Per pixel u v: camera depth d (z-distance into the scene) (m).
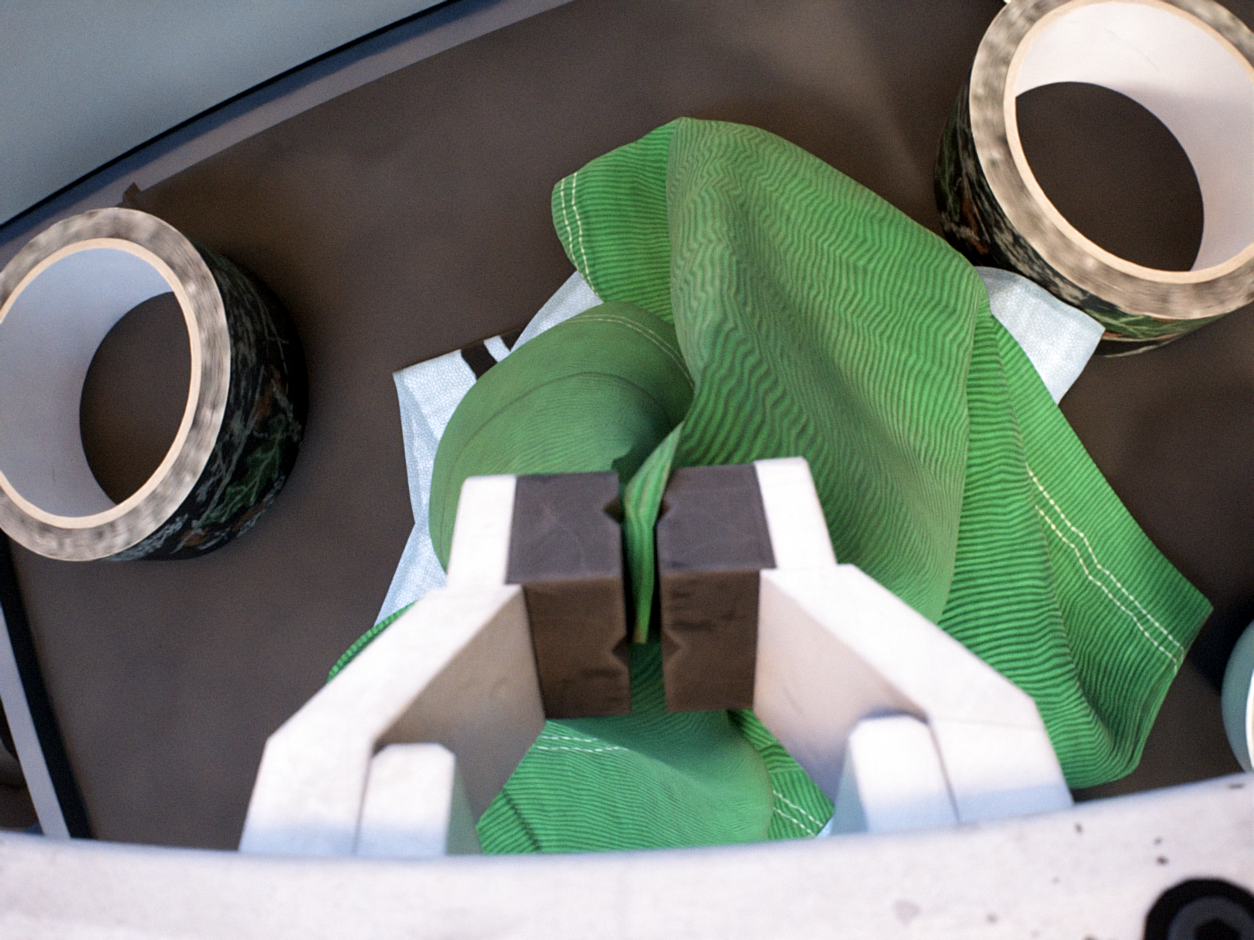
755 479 0.089
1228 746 0.259
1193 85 0.249
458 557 0.082
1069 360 0.242
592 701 0.088
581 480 0.090
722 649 0.085
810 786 0.262
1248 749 0.212
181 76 0.276
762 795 0.193
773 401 0.119
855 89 0.288
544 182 0.296
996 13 0.285
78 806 0.297
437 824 0.059
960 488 0.206
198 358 0.250
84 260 0.265
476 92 0.302
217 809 0.292
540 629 0.083
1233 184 0.250
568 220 0.276
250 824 0.059
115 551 0.248
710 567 0.080
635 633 0.090
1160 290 0.223
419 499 0.285
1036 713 0.063
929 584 0.168
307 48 0.290
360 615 0.292
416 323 0.297
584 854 0.051
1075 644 0.254
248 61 0.284
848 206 0.232
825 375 0.167
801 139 0.289
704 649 0.085
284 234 0.305
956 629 0.227
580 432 0.128
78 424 0.308
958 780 0.060
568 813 0.244
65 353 0.295
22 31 0.222
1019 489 0.228
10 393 0.271
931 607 0.176
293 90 0.312
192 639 0.298
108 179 0.319
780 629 0.079
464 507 0.087
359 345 0.299
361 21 0.287
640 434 0.131
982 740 0.062
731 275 0.142
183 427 0.249
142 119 0.289
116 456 0.306
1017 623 0.223
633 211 0.274
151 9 0.240
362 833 0.059
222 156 0.311
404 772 0.063
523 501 0.088
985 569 0.226
